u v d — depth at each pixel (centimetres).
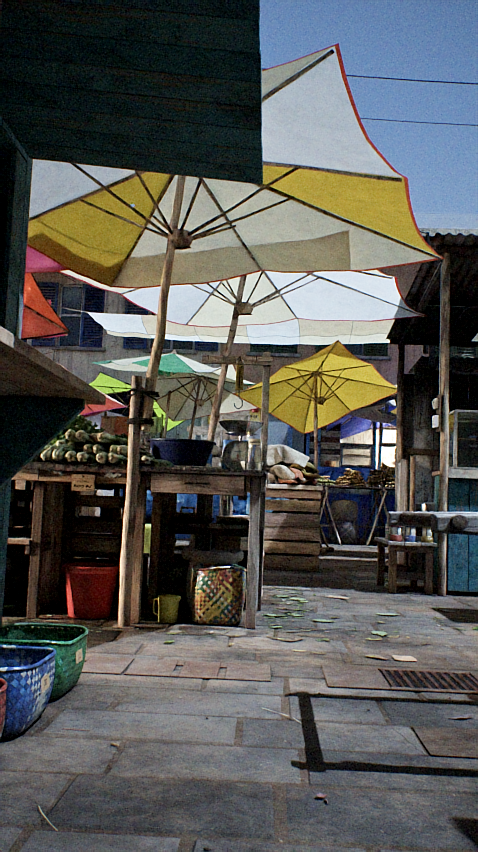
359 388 1039.3
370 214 387.8
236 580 374.2
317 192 383.5
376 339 925.9
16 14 180.8
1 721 169.1
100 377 1288.5
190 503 929.4
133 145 242.2
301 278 551.0
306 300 631.7
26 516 470.4
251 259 473.0
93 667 269.0
